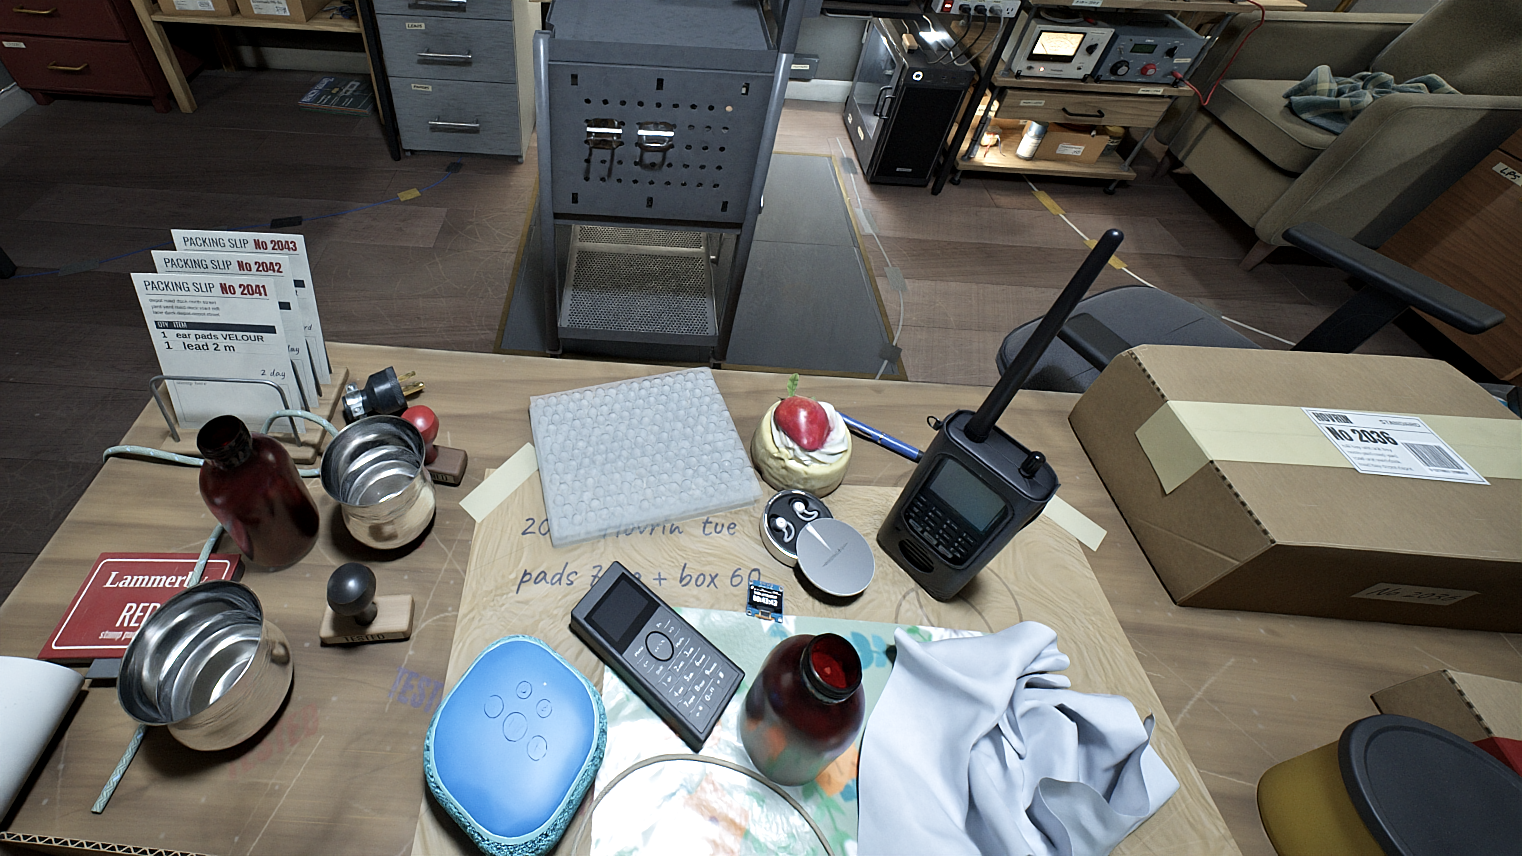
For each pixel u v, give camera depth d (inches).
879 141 88.61
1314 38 81.19
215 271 20.36
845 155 97.40
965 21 93.12
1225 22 76.72
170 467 21.37
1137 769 14.63
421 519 18.95
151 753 16.01
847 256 81.05
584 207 52.17
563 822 13.83
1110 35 78.08
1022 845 13.28
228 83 106.78
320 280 74.77
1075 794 14.58
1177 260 82.69
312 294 21.80
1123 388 21.38
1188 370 20.60
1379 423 19.43
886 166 89.49
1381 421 19.48
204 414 21.64
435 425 19.90
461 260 78.06
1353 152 68.69
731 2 52.58
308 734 16.32
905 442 23.07
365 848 14.87
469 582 19.07
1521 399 51.47
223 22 90.04
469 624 18.24
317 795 15.50
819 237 83.53
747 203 51.22
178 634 15.63
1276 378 20.52
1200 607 19.41
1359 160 68.80
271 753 16.04
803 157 96.71
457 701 14.88
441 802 13.97
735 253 55.69
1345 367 20.96
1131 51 79.16
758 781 15.91
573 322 64.32
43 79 95.56
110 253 76.77
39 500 54.91
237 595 15.74
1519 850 13.33
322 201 85.26
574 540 20.07
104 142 93.25
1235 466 18.19
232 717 14.86
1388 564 17.11
